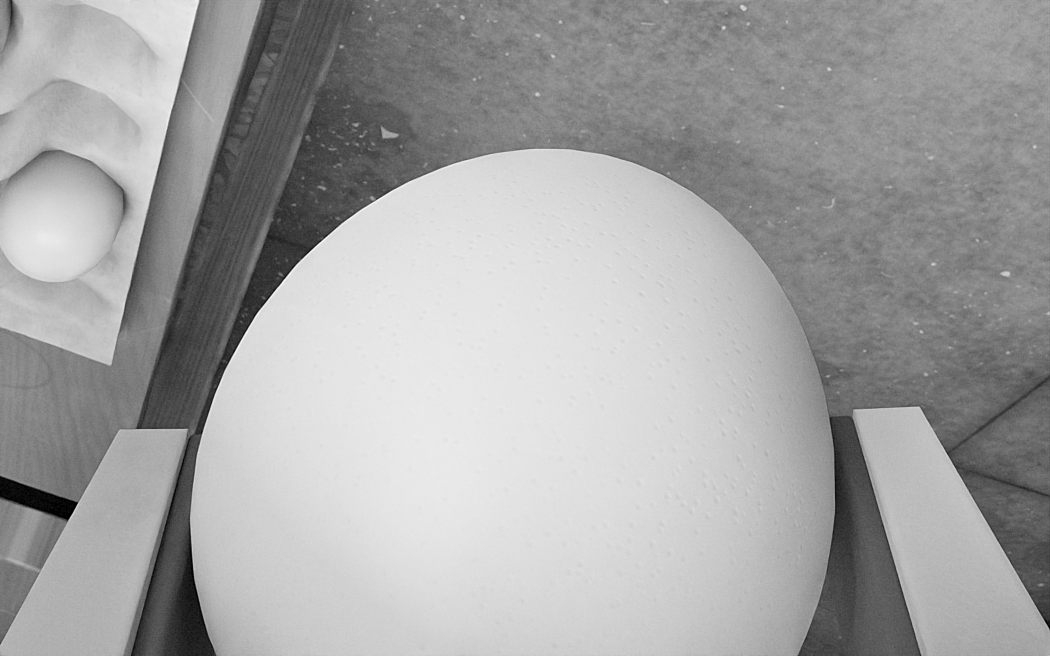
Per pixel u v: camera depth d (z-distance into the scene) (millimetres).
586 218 114
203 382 1113
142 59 567
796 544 109
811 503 112
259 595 100
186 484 119
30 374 822
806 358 121
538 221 112
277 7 1741
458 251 109
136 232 641
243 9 563
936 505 120
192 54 587
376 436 100
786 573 108
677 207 122
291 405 103
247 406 106
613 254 111
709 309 112
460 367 102
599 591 98
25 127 590
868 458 125
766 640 107
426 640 97
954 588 112
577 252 110
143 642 104
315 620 98
